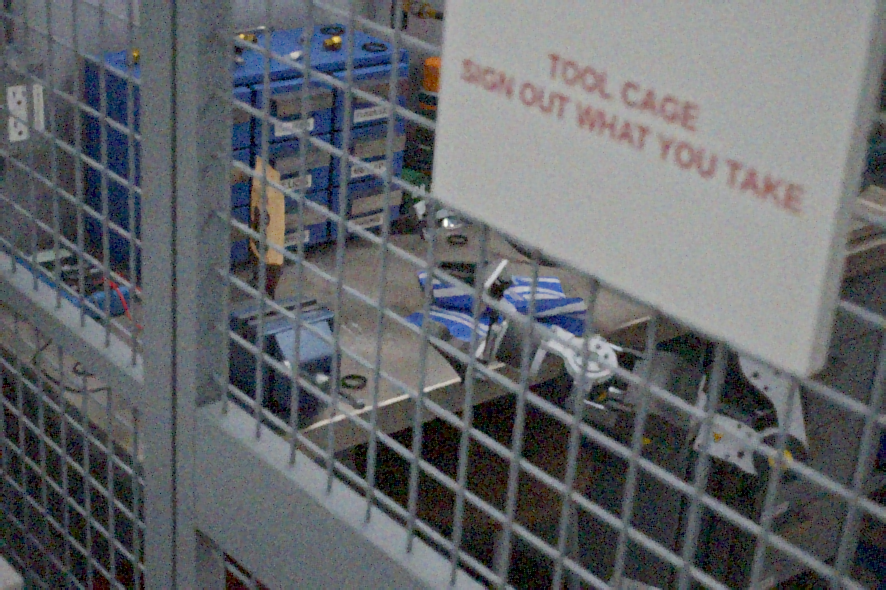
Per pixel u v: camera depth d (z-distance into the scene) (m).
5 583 1.380
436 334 1.718
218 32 1.186
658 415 1.586
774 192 0.777
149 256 1.317
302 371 1.642
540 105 0.896
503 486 2.175
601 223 0.878
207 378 1.310
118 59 2.039
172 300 1.307
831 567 2.775
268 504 1.251
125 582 2.207
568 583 2.396
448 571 1.114
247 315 1.682
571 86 0.873
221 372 1.318
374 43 2.191
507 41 0.906
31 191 1.528
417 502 2.120
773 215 0.781
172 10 1.205
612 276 0.880
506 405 2.658
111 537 1.558
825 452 2.541
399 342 1.935
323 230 2.174
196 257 1.257
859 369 2.564
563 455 2.267
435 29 2.450
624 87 0.841
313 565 1.216
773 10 0.753
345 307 2.019
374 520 1.169
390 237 2.254
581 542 2.582
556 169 0.897
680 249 0.835
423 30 2.435
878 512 0.794
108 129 2.036
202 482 1.331
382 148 2.158
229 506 1.303
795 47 0.748
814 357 0.787
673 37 0.806
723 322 0.822
